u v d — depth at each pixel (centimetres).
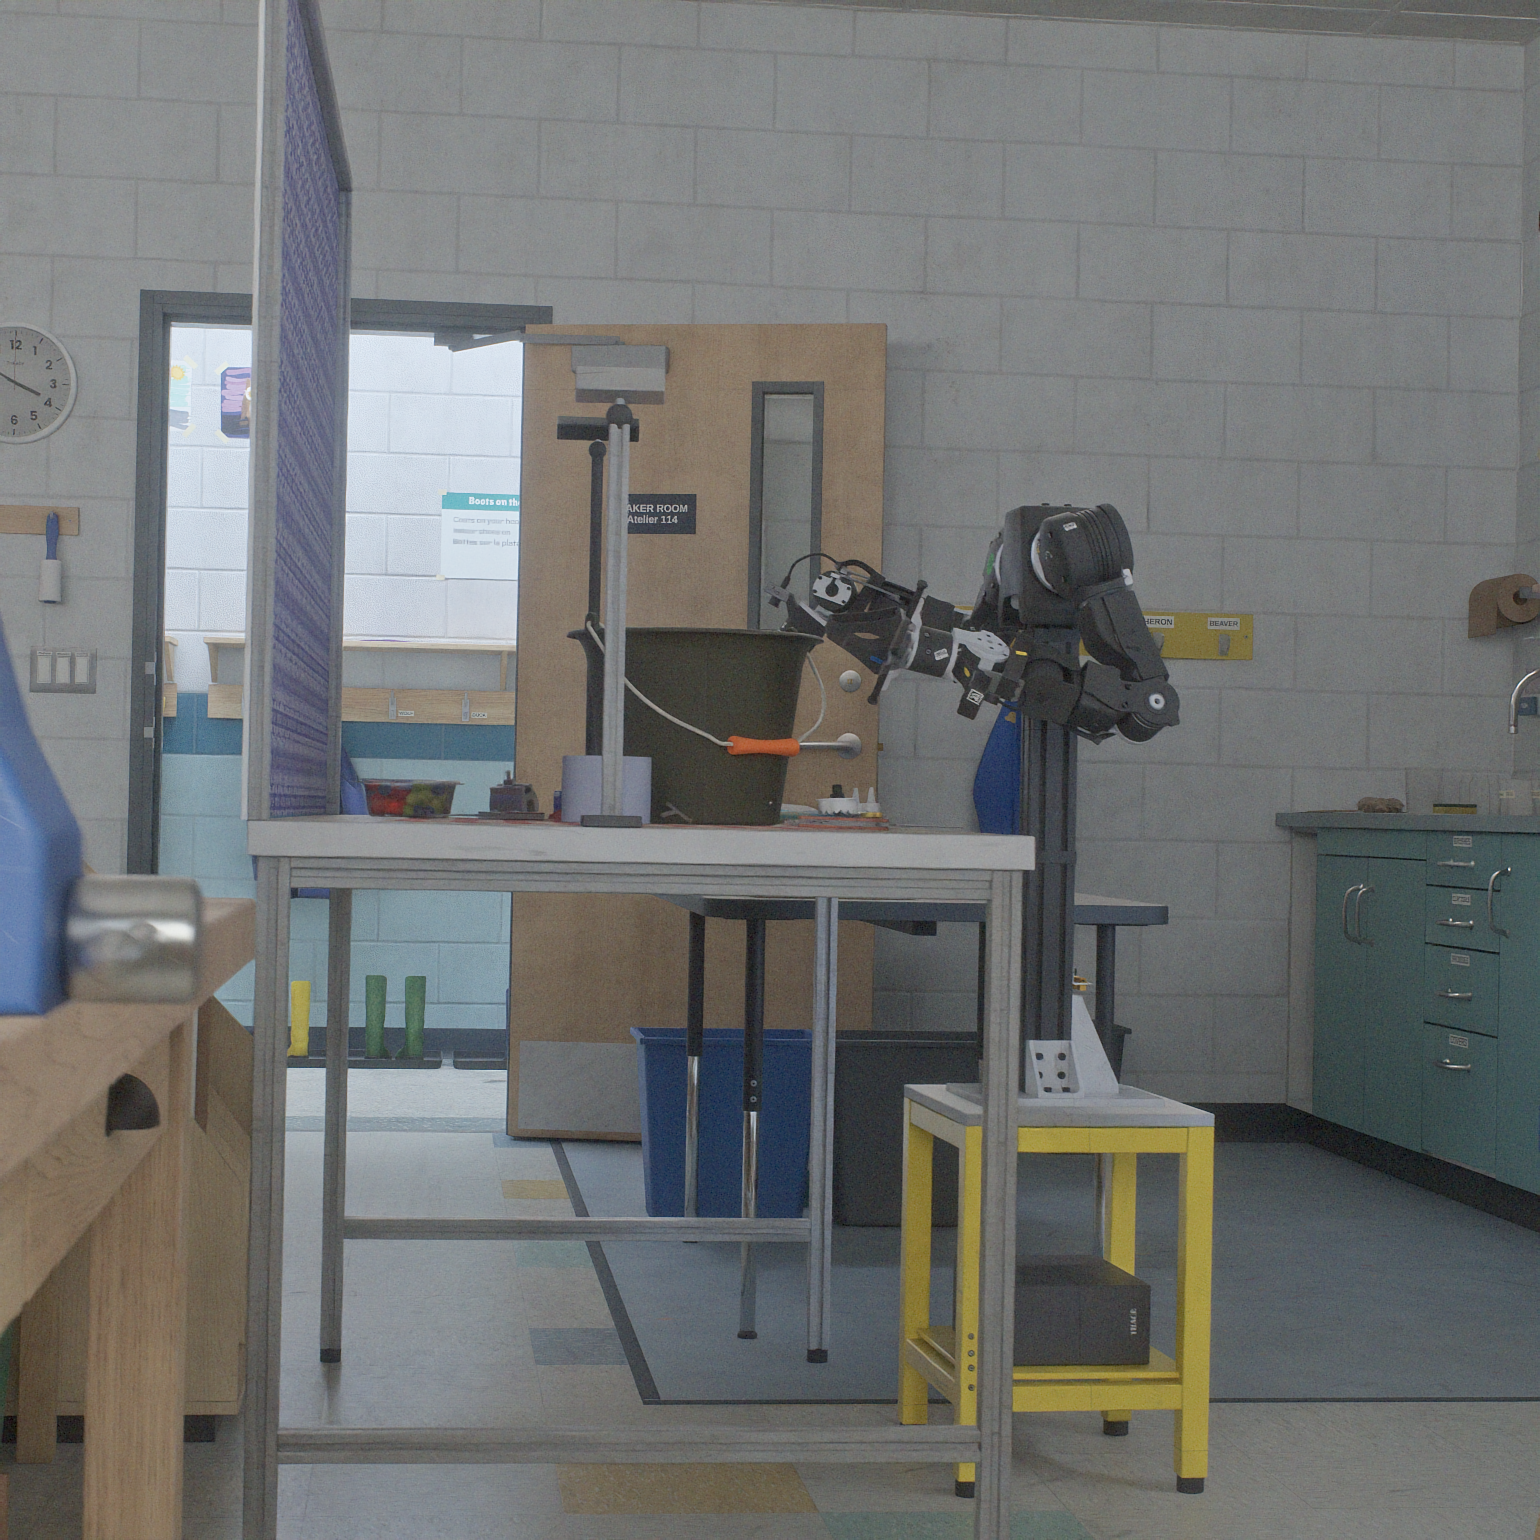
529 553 721.3
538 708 720.4
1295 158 753.5
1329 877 711.0
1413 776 756.0
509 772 385.5
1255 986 750.6
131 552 717.4
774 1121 578.7
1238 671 750.7
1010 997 291.7
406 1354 437.9
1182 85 750.0
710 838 287.7
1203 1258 358.1
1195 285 750.0
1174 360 749.3
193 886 67.0
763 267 736.7
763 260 736.7
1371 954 678.2
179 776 934.7
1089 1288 361.7
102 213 717.2
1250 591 751.2
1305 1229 591.9
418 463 944.5
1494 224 759.7
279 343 285.2
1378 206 756.0
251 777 283.1
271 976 284.8
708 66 735.4
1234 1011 749.9
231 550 937.2
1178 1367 359.6
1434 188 757.8
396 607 943.3
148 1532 220.8
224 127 720.9
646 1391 412.8
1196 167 750.3
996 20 744.3
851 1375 428.8
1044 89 745.6
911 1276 385.8
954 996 741.2
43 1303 361.4
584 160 731.4
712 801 350.3
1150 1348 374.5
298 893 926.5
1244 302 751.5
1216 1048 749.3
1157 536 748.4
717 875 288.8
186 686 935.2
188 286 719.5
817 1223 437.8
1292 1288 516.9
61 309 715.8
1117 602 354.1
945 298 742.2
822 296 738.4
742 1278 457.2
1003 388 743.8
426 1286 499.8
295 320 338.7
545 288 730.0
